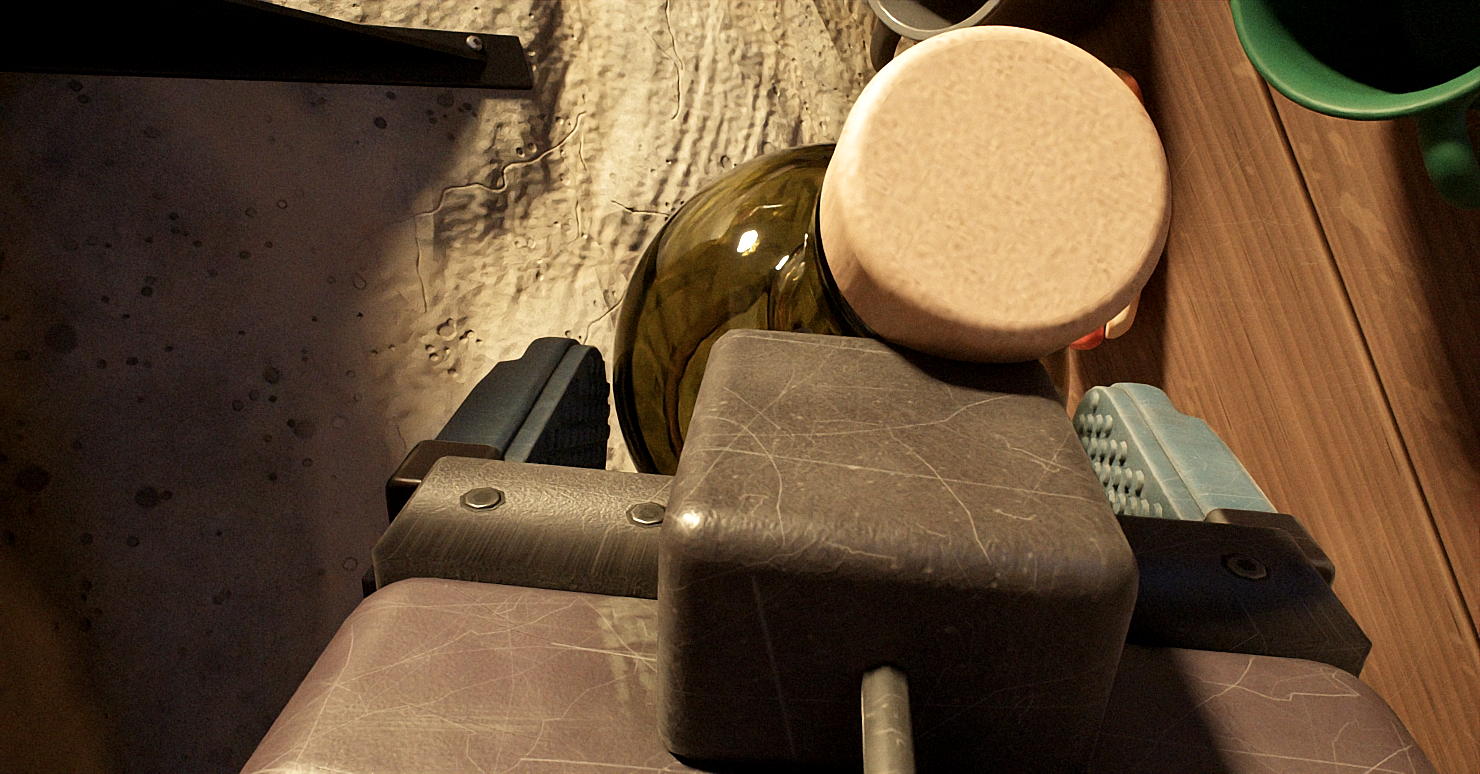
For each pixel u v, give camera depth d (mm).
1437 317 370
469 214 337
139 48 283
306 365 289
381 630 83
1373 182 380
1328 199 392
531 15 378
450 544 96
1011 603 63
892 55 450
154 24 277
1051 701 66
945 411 79
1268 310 416
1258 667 84
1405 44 358
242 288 284
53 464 244
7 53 262
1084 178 83
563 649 82
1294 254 405
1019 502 67
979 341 81
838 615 64
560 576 94
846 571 63
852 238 83
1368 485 396
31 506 239
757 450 72
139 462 256
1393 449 388
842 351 89
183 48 291
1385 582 397
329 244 304
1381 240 381
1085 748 68
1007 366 88
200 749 246
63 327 253
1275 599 94
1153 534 103
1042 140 84
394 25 340
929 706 67
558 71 379
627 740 73
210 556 260
